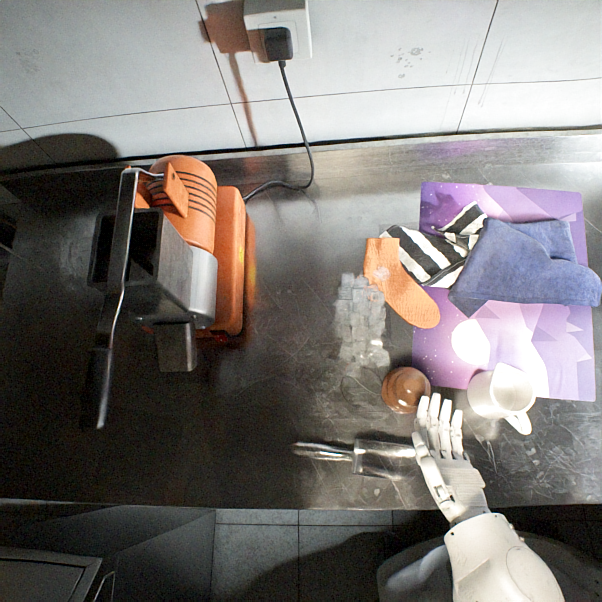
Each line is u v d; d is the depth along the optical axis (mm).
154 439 804
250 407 802
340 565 1400
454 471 594
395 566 1102
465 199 878
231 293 787
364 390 787
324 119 812
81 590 737
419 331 806
